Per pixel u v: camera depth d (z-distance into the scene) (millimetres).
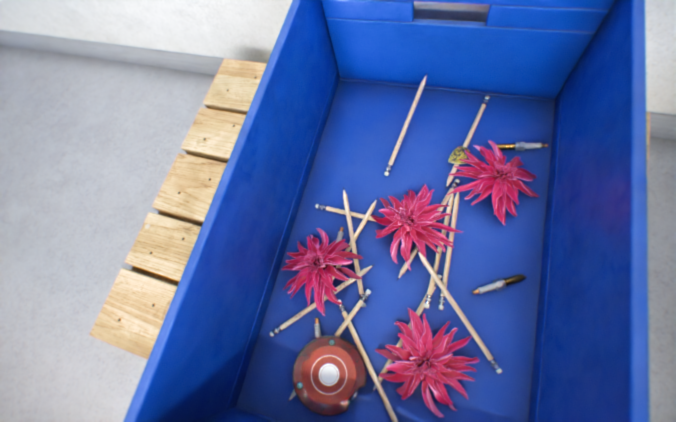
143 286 628
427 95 650
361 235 577
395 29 547
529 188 548
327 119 671
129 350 590
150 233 665
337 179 622
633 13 376
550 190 534
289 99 498
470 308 509
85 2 857
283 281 573
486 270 524
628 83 356
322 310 509
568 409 350
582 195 415
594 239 364
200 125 737
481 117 615
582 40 481
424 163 603
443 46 553
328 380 482
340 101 680
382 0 508
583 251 384
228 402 493
